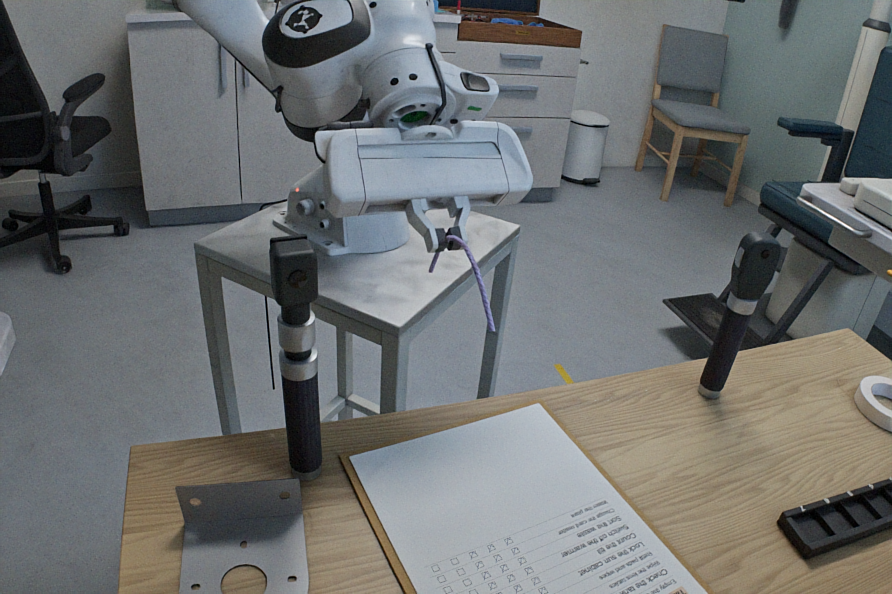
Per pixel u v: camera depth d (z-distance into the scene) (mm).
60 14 2379
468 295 2271
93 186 2802
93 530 1215
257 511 482
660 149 3864
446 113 614
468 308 2193
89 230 2435
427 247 554
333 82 602
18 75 1749
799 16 2994
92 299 1995
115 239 2387
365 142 544
